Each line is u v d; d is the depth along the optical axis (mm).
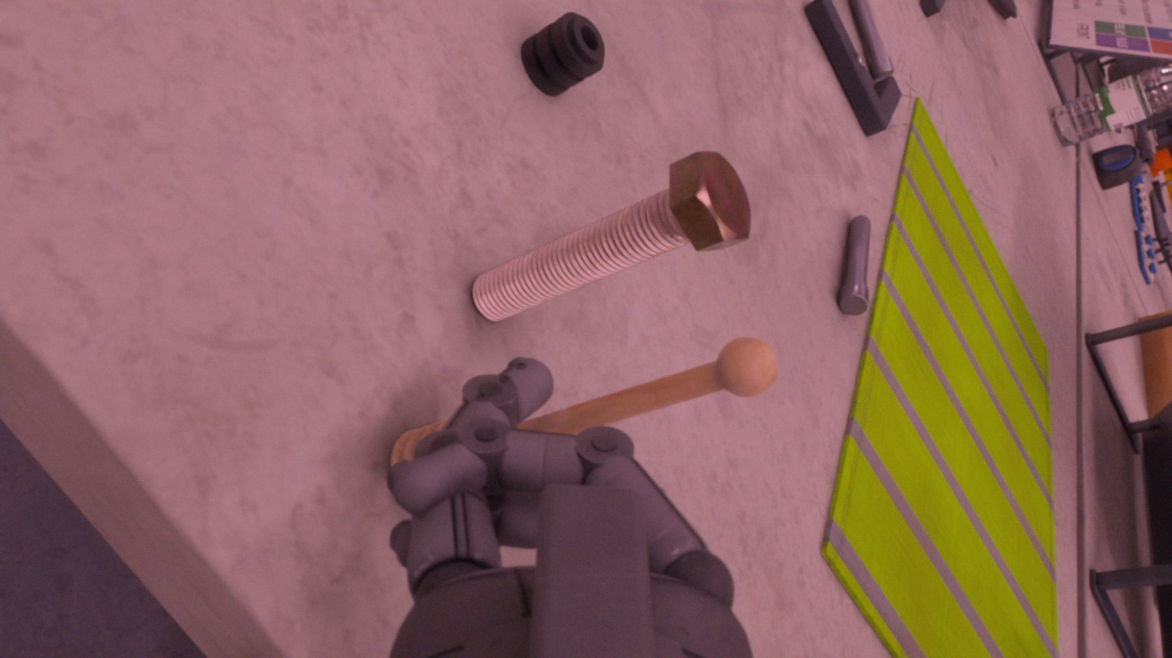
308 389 229
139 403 196
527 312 303
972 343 685
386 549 233
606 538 118
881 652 431
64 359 187
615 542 118
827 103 598
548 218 327
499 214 307
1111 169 1561
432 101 297
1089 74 1997
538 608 109
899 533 479
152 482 193
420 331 264
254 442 214
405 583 235
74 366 188
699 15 480
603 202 358
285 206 240
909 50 809
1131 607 850
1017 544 629
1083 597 743
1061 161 1314
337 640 216
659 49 433
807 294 484
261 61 248
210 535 199
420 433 242
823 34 616
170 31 228
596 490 126
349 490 230
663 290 373
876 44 689
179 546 200
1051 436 790
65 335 188
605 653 103
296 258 238
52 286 189
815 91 587
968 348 674
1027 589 617
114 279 199
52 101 200
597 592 111
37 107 197
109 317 196
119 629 798
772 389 422
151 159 214
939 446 565
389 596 230
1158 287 1830
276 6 257
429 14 309
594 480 168
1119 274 1443
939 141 785
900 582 462
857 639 416
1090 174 1522
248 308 223
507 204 312
